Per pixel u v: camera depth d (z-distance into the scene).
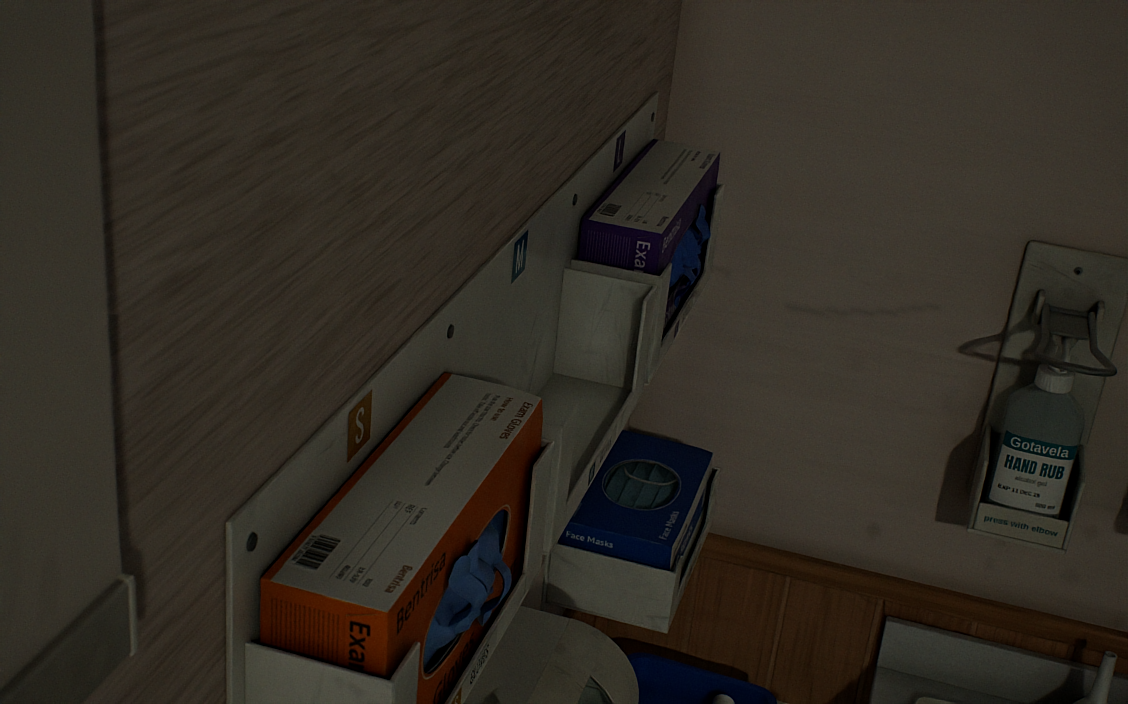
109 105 0.494
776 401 1.538
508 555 0.876
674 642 1.682
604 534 1.310
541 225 1.057
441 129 0.820
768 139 1.432
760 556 1.602
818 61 1.389
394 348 0.820
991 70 1.346
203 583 0.644
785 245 1.469
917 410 1.495
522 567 0.916
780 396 1.534
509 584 0.827
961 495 1.517
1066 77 1.329
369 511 0.745
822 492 1.563
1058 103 1.340
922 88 1.370
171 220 0.551
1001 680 1.557
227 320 0.613
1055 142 1.354
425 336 0.855
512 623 1.099
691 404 1.568
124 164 0.511
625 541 1.306
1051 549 1.411
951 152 1.385
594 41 1.111
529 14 0.935
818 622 1.616
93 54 0.441
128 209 0.520
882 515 1.553
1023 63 1.335
